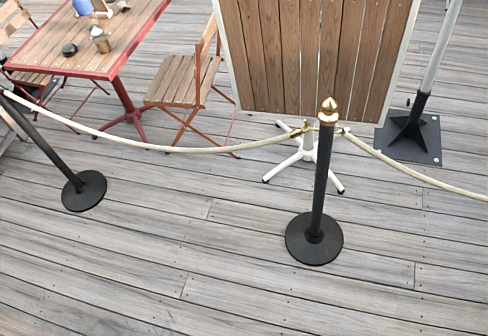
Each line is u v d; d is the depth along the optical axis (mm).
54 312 1739
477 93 2232
